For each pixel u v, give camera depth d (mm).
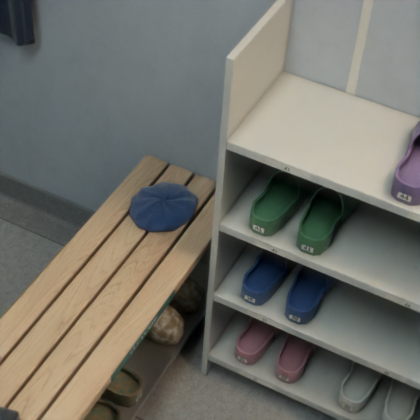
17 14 2484
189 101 2479
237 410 2595
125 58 2493
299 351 2589
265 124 2111
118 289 2301
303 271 2461
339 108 2168
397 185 1929
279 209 2237
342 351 2319
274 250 2208
